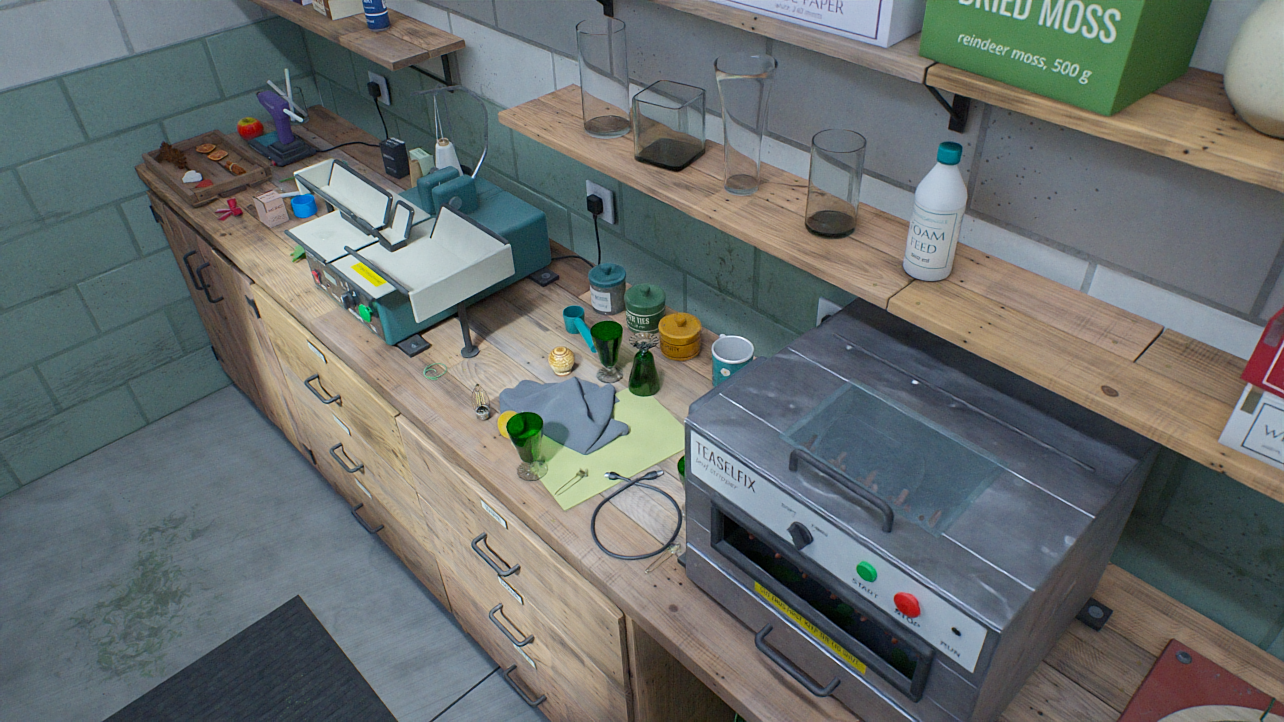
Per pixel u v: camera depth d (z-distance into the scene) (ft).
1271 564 4.166
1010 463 3.726
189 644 7.856
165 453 9.732
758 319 6.068
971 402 4.046
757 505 3.883
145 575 8.455
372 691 7.440
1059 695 4.171
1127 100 3.091
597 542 4.923
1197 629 4.421
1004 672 3.565
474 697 7.387
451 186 6.566
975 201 4.420
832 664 4.015
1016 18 3.161
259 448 9.751
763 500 3.830
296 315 6.837
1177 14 3.025
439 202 6.551
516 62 6.765
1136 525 4.613
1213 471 4.161
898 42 3.662
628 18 5.636
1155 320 4.027
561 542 4.957
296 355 7.433
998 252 4.463
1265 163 2.774
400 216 6.381
